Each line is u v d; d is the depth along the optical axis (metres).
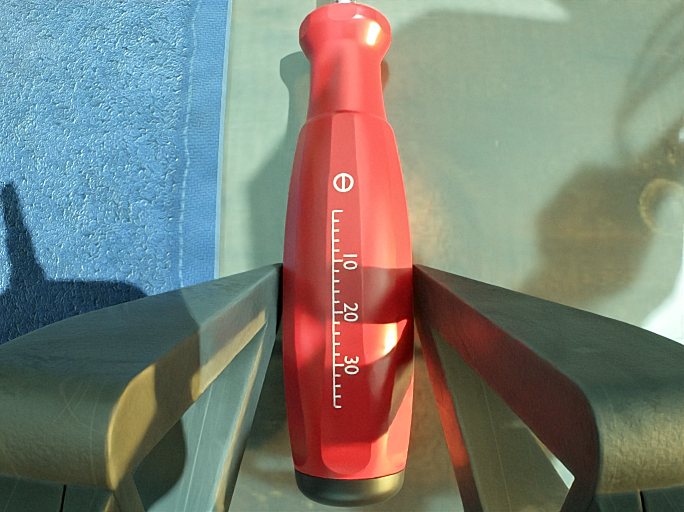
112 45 0.136
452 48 0.133
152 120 0.132
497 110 0.130
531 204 0.127
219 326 0.074
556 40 0.131
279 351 0.127
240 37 0.137
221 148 0.132
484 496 0.076
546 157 0.128
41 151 0.134
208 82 0.132
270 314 0.107
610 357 0.054
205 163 0.130
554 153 0.128
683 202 0.124
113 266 0.128
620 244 0.124
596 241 0.125
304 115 0.133
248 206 0.132
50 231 0.131
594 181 0.126
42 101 0.135
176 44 0.134
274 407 0.126
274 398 0.126
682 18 0.129
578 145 0.128
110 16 0.137
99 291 0.128
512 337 0.063
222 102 0.132
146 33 0.135
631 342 0.059
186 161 0.130
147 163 0.131
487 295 0.086
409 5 0.135
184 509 0.074
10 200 0.133
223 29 0.134
